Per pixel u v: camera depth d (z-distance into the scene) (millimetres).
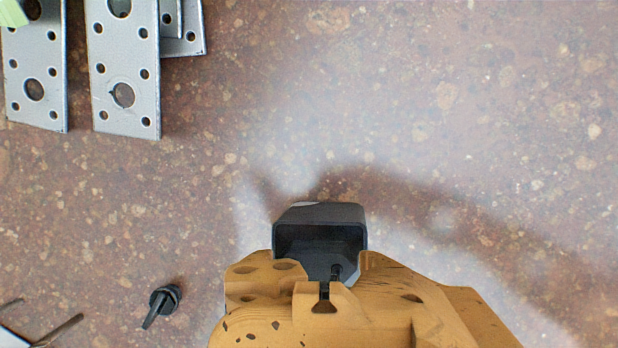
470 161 226
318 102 232
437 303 90
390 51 225
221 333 79
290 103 234
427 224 232
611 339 226
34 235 261
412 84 226
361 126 231
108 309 259
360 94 229
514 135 222
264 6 231
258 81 235
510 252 228
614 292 223
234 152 241
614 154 217
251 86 236
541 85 218
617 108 215
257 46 233
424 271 234
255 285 93
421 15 222
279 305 81
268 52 233
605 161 218
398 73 226
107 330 261
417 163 229
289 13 230
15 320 268
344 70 229
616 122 215
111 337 261
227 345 79
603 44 213
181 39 222
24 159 257
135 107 213
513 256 228
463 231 230
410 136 228
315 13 228
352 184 234
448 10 220
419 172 229
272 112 236
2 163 259
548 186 222
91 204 254
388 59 226
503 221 227
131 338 259
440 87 224
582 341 228
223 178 243
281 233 185
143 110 213
